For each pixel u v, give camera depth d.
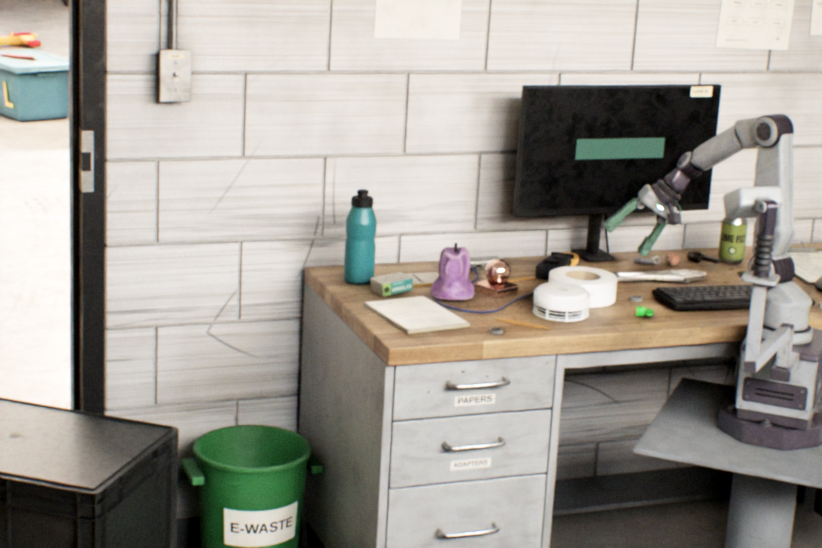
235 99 3.637
